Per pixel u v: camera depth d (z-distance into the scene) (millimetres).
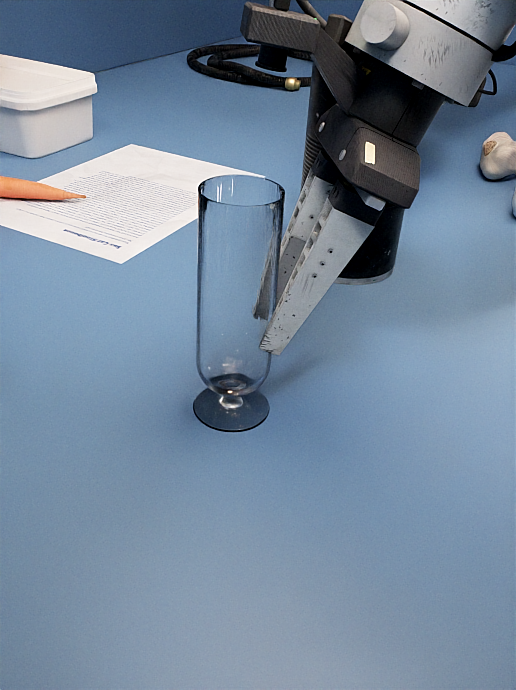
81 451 424
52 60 1176
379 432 457
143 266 636
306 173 607
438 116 1164
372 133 346
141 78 1264
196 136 985
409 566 365
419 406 483
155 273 626
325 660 317
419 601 347
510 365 534
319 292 393
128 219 723
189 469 416
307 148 599
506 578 362
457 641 329
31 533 368
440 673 315
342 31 362
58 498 390
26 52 1120
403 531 385
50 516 379
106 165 859
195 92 1200
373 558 368
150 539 370
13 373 486
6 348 512
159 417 456
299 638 326
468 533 387
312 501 400
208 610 335
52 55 1173
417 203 815
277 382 497
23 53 1115
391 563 366
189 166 874
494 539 385
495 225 772
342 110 381
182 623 329
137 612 332
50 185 791
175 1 1430
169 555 362
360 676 312
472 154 993
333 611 339
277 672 311
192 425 451
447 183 881
